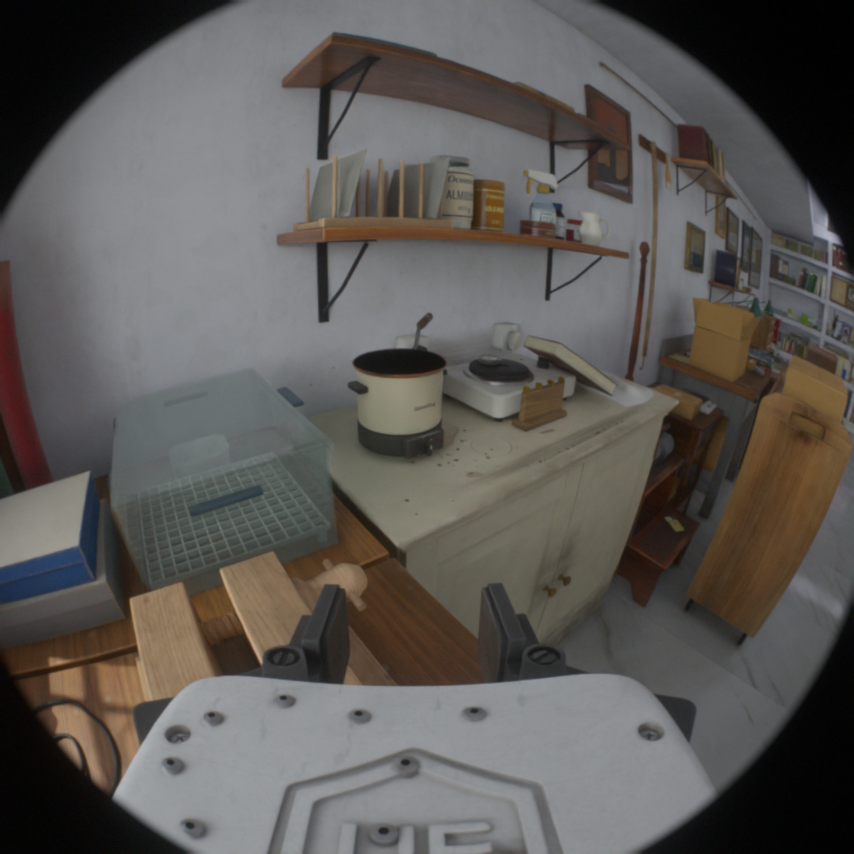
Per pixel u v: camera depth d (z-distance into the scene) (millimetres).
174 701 60
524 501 788
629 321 1668
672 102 1297
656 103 1289
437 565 715
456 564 742
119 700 295
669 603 1461
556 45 882
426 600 480
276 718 60
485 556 783
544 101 693
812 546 1575
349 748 54
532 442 842
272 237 750
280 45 542
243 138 618
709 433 1636
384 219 674
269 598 349
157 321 677
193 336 735
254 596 350
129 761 233
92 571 367
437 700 67
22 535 334
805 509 890
